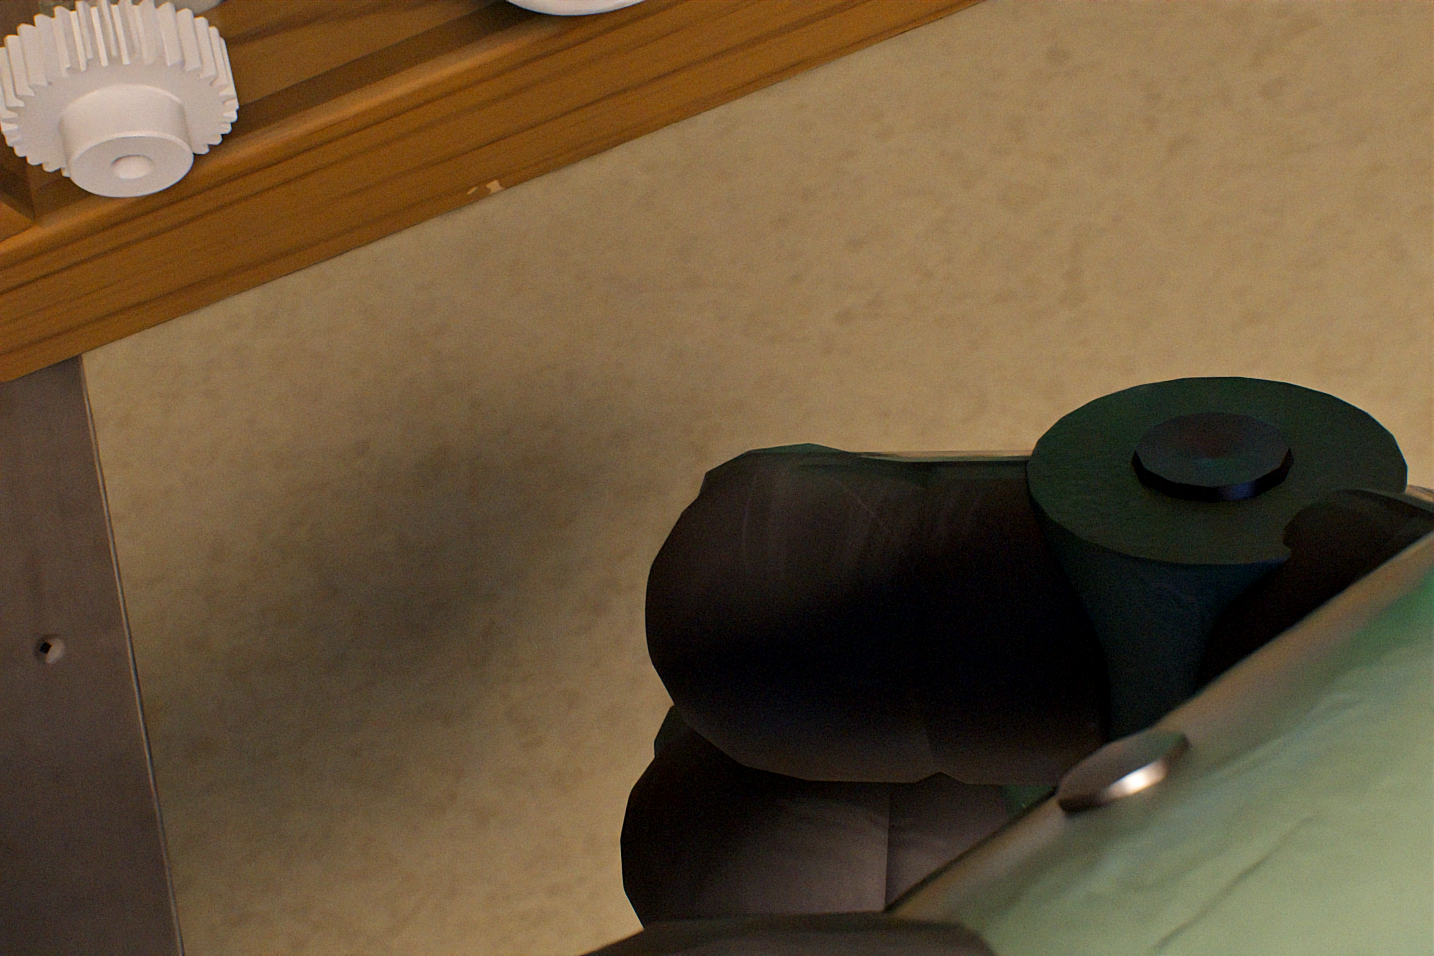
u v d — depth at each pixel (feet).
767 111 1.305
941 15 1.241
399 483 1.311
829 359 1.252
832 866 0.267
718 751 0.276
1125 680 0.228
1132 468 0.234
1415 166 1.183
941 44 1.283
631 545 1.257
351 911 1.248
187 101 1.070
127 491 1.365
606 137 1.270
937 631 0.231
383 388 1.332
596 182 1.326
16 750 1.333
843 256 1.266
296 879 1.263
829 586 0.233
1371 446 0.232
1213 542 0.220
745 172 1.299
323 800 1.271
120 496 1.366
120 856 1.294
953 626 0.230
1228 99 1.223
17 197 1.194
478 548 1.285
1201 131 1.223
